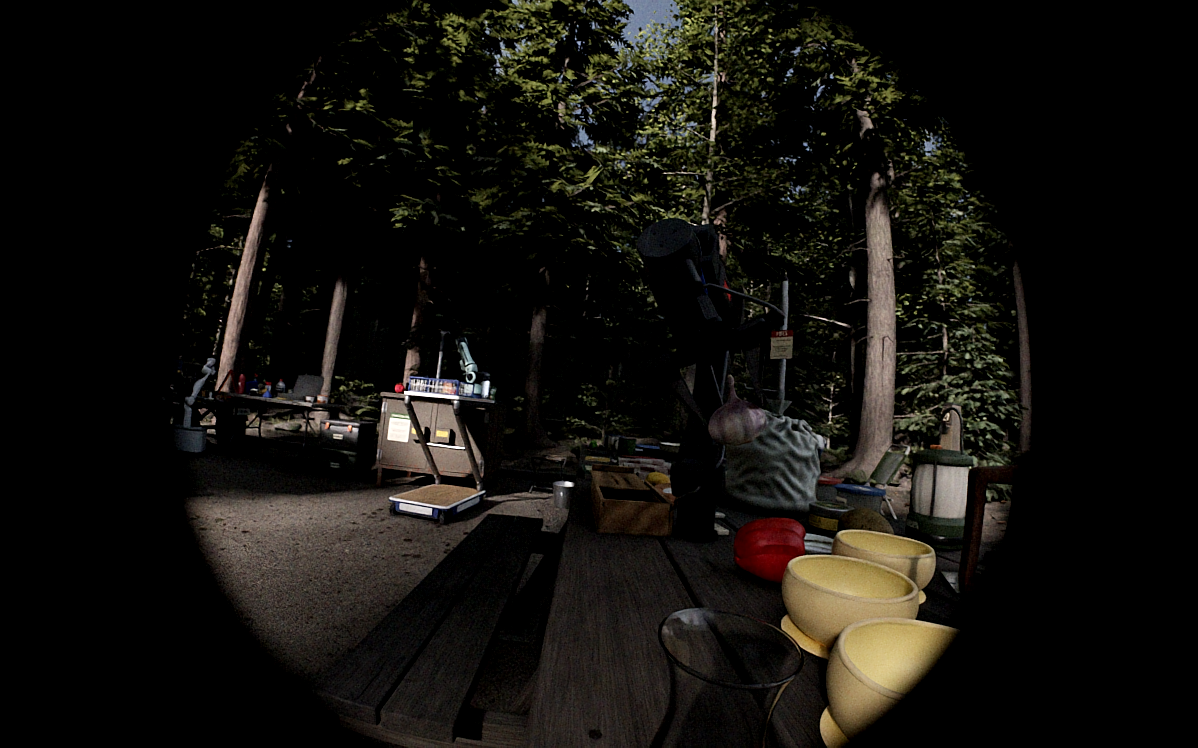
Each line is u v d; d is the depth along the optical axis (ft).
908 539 1.428
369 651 2.105
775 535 1.411
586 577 1.373
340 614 4.610
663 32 26.125
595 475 2.779
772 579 1.386
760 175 25.825
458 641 2.388
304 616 4.349
